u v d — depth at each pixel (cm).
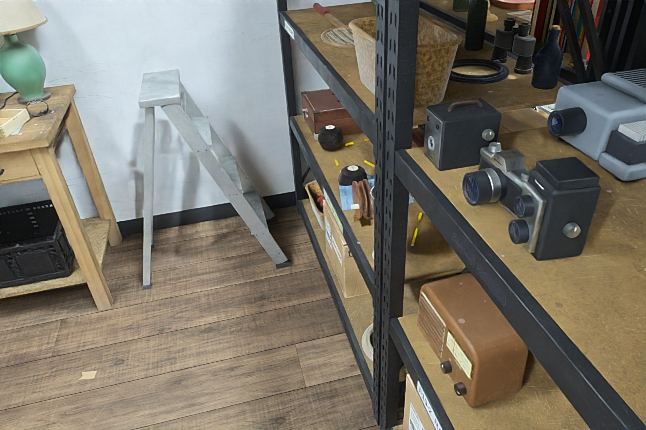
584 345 62.1
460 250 84.7
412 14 93.1
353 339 199.3
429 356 126.2
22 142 181.7
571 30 113.5
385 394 157.9
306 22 209.2
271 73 255.2
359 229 173.1
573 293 69.7
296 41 200.5
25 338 222.5
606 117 92.4
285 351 208.9
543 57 155.3
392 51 98.9
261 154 278.5
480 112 96.0
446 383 119.3
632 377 57.9
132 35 229.8
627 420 53.4
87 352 213.9
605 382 57.4
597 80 115.7
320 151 223.9
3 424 186.8
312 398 189.3
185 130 206.3
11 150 182.3
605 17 118.0
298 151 271.2
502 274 73.5
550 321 65.5
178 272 255.2
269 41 246.3
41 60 210.2
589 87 102.4
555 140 108.5
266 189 291.5
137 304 237.2
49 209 247.7
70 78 233.2
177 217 286.4
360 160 214.9
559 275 72.9
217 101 256.2
